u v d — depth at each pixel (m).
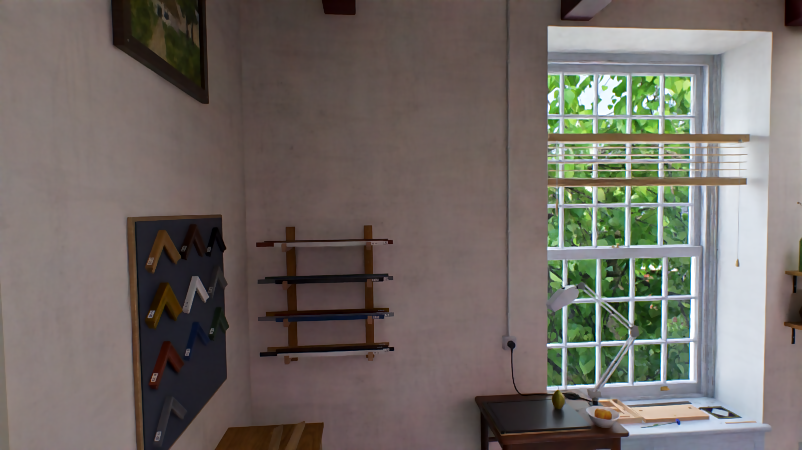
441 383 2.325
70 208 0.885
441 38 2.245
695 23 2.361
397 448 2.320
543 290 2.352
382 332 2.285
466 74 2.264
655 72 2.816
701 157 2.858
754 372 2.543
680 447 2.449
